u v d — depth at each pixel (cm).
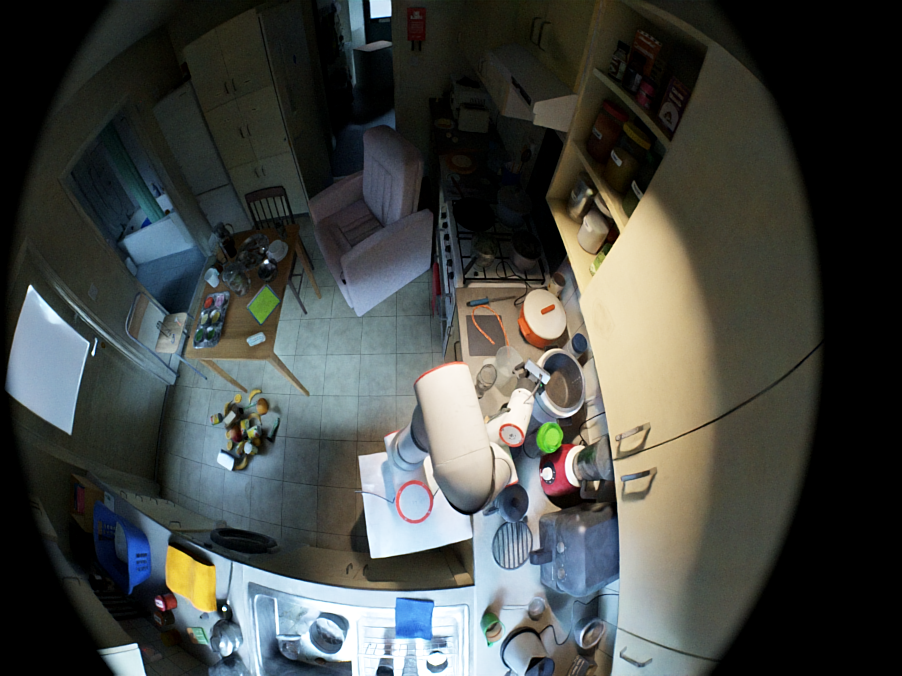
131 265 256.2
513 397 78.5
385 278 219.6
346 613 75.1
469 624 73.4
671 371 35.1
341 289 226.7
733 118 12.0
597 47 41.4
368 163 201.7
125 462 128.3
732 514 14.7
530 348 120.1
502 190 143.6
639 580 32.2
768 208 10.2
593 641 56.9
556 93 59.6
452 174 170.0
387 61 404.5
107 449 109.8
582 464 73.0
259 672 56.6
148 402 171.3
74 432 75.2
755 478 11.9
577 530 63.3
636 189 46.3
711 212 22.5
